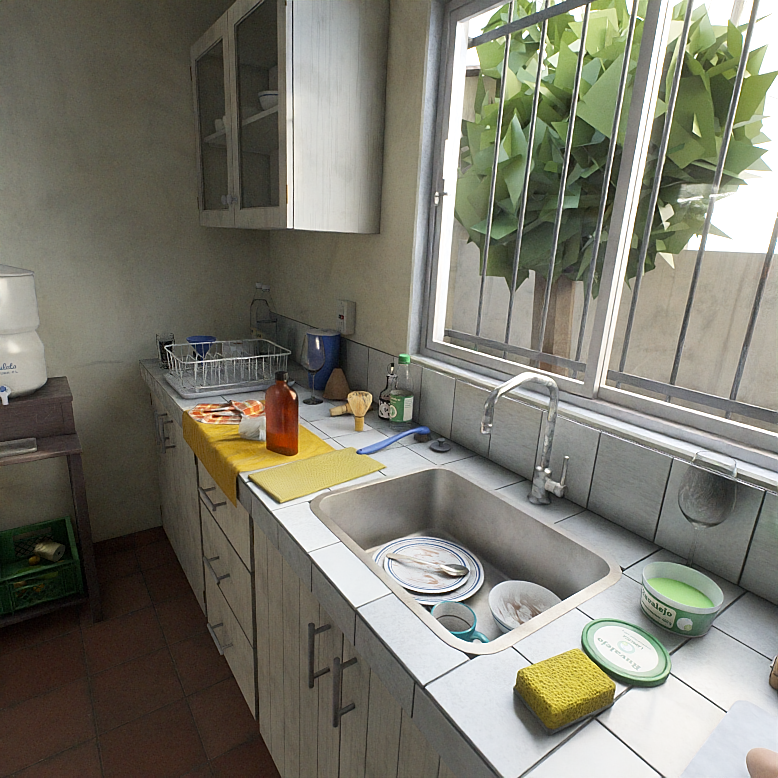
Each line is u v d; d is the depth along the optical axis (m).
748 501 0.839
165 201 2.061
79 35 1.771
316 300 2.040
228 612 1.546
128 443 2.229
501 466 1.297
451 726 0.603
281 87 1.361
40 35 1.714
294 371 2.100
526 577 1.080
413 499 1.249
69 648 1.788
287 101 1.350
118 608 1.987
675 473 0.932
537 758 0.560
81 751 1.441
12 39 1.677
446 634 0.728
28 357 1.714
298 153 1.402
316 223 1.486
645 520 0.992
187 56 1.972
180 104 2.001
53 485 2.102
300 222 1.458
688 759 0.567
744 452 0.890
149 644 1.823
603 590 0.841
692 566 0.921
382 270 1.637
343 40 1.390
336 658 0.835
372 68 1.459
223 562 1.519
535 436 1.191
